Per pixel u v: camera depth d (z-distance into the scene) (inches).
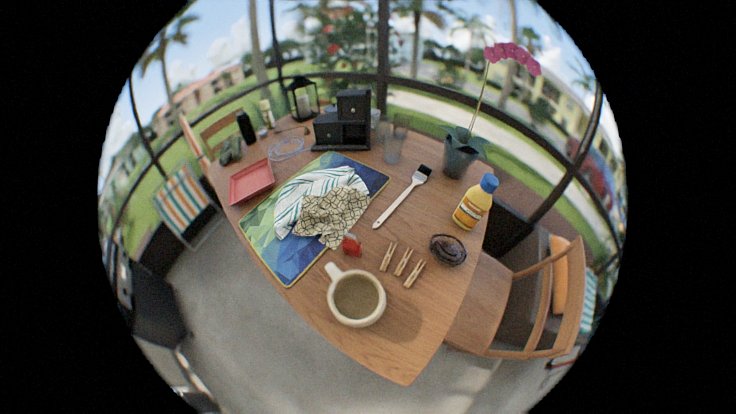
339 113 20.33
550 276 11.08
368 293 11.84
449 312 10.50
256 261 13.52
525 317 13.08
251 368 20.67
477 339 14.79
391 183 19.73
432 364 23.88
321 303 11.52
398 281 12.64
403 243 14.84
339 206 16.48
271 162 23.41
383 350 9.05
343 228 15.79
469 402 12.12
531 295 14.73
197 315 25.97
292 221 15.48
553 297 10.84
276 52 39.57
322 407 16.32
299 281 12.63
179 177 31.86
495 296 18.59
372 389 20.81
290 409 14.05
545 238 19.57
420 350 8.77
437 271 12.93
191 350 15.77
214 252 41.77
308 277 12.89
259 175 20.99
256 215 16.87
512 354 8.11
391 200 18.08
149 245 22.55
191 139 30.20
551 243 16.63
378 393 19.92
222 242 44.56
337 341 9.56
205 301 30.15
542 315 8.46
